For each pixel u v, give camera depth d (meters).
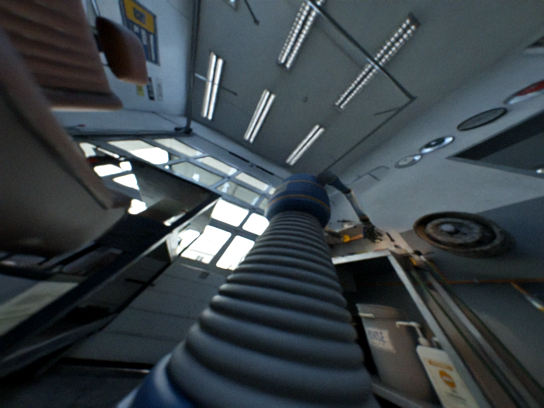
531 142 1.537
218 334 0.231
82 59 0.396
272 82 2.594
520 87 1.323
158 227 0.443
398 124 2.580
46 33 0.325
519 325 0.611
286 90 2.652
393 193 1.691
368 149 3.016
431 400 0.510
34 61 0.332
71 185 0.162
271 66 2.427
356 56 2.171
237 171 2.380
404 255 0.849
